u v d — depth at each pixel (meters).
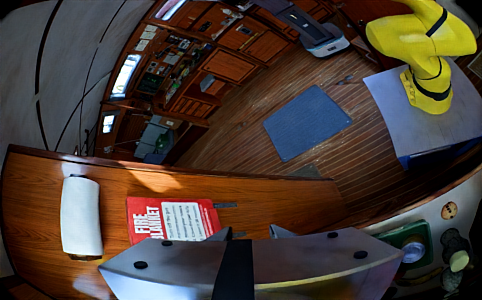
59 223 0.296
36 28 0.129
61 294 0.127
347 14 0.409
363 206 1.172
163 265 0.057
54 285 0.138
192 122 3.079
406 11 0.268
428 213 0.301
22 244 0.161
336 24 1.488
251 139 2.348
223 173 0.781
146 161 3.791
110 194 0.459
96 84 1.509
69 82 0.758
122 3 0.581
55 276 0.167
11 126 0.270
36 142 0.540
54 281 0.150
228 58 2.118
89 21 0.434
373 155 1.207
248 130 2.427
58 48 0.368
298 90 1.902
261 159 2.147
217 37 1.753
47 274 0.153
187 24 1.684
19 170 0.278
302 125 1.795
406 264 0.257
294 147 1.825
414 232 0.312
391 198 1.013
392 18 0.130
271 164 2.017
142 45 1.679
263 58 2.184
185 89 2.510
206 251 0.076
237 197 0.746
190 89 2.857
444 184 0.310
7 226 0.154
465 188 0.218
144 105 3.385
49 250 0.217
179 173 0.657
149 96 2.843
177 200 0.535
